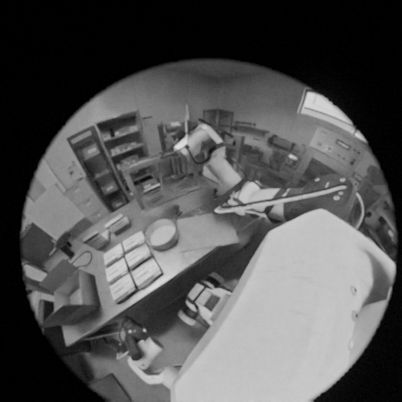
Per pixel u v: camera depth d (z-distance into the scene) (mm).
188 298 583
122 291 335
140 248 445
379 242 502
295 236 74
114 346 205
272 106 868
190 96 1056
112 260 402
